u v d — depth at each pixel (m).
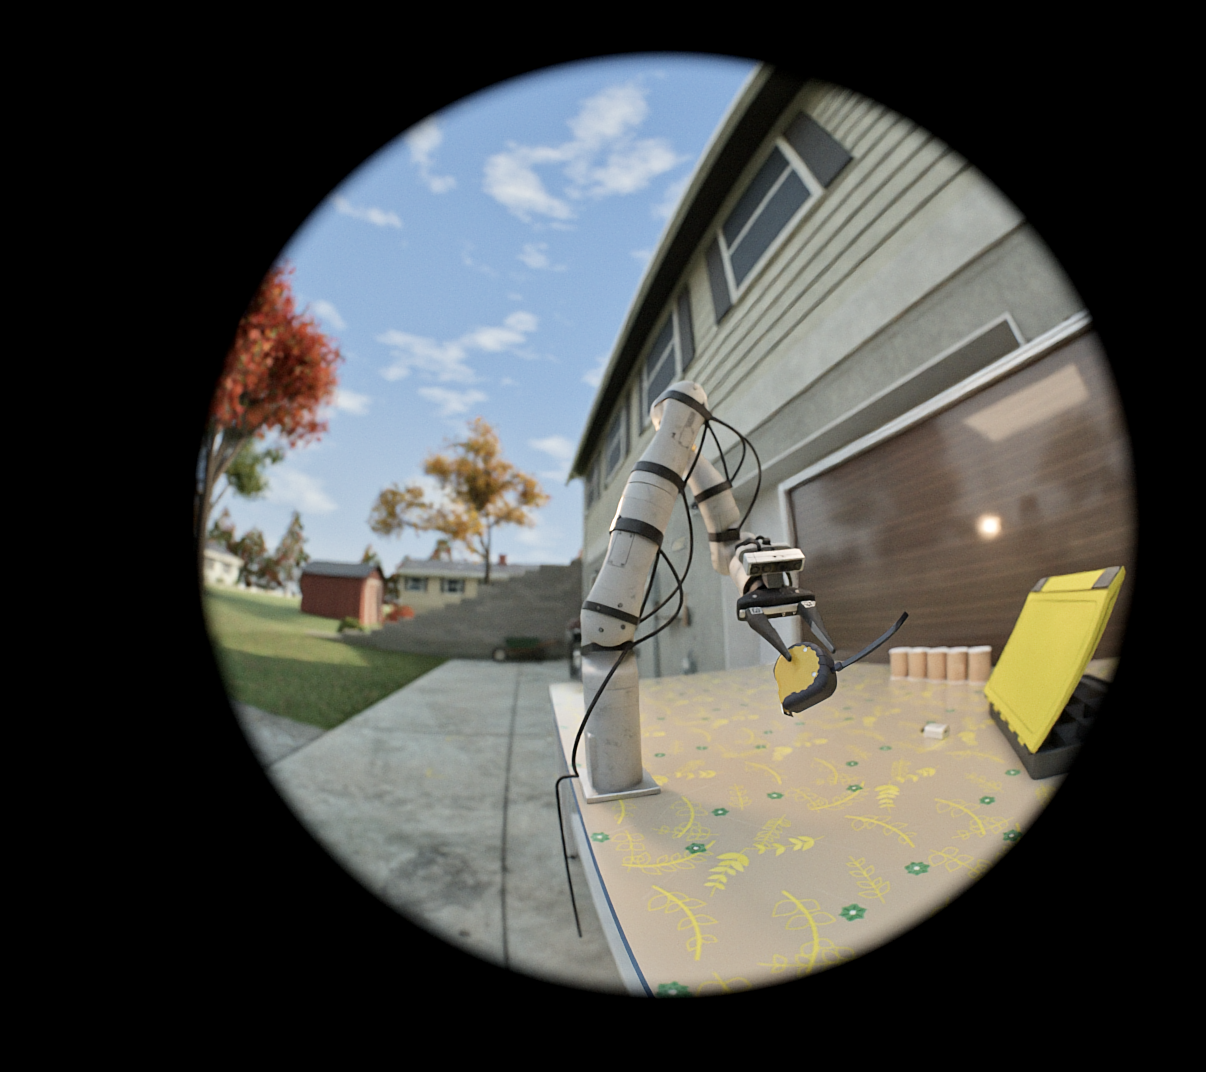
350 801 1.194
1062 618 0.362
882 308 1.455
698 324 3.540
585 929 0.749
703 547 3.280
